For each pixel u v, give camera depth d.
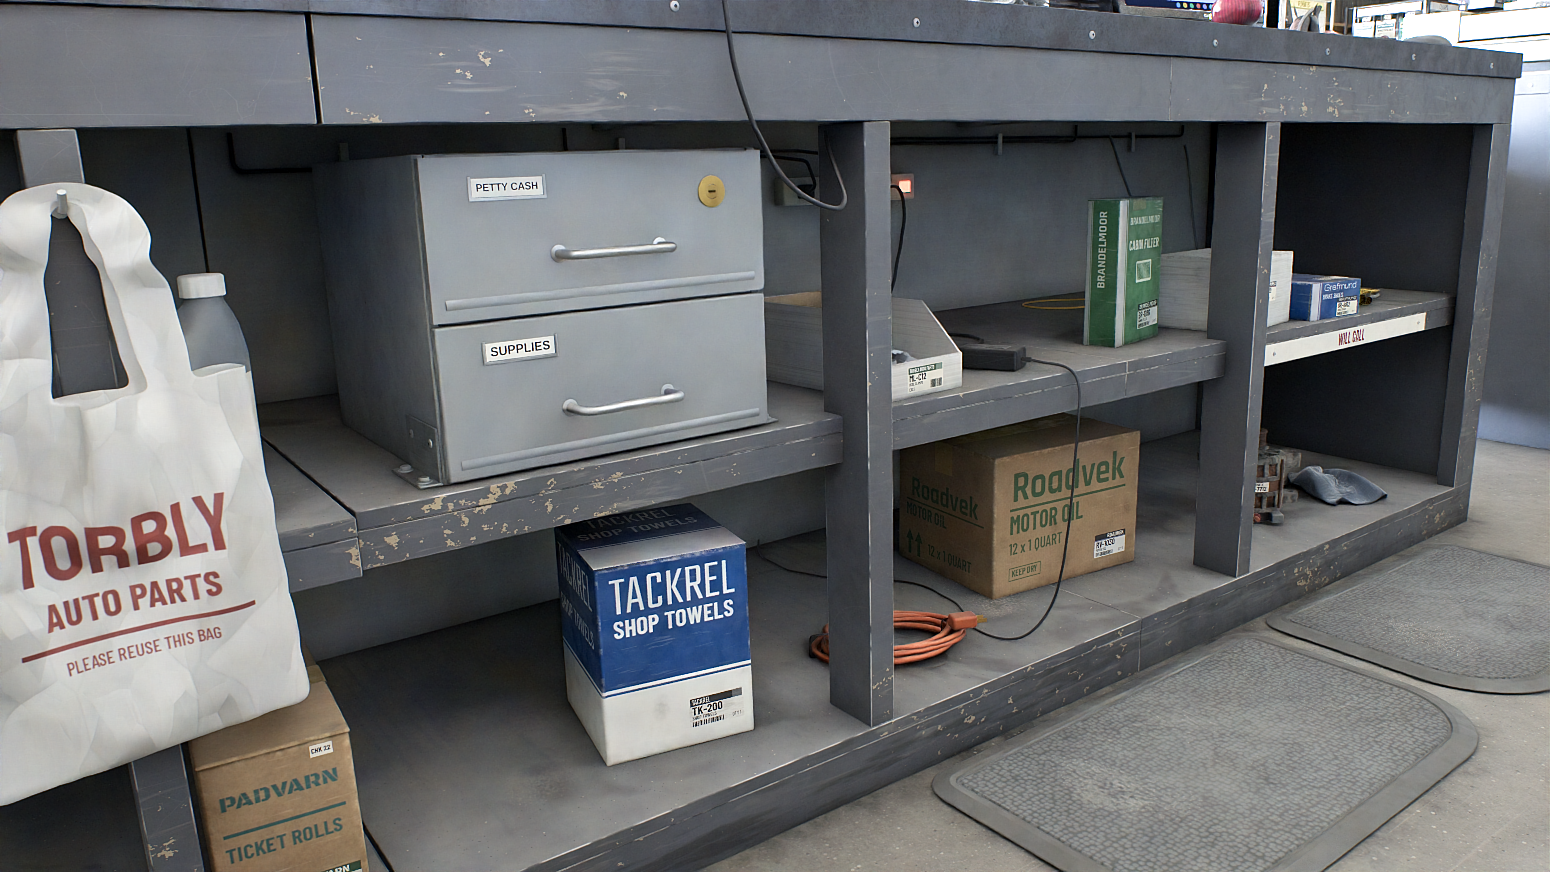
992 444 1.892
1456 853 1.294
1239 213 1.800
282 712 1.110
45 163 0.823
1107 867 1.282
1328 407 2.654
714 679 1.413
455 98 0.994
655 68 1.104
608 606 1.331
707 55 1.135
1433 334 2.429
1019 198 2.426
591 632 1.361
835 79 1.234
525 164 1.111
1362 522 2.179
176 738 0.899
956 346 1.545
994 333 2.012
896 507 2.368
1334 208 2.564
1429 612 1.949
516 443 1.157
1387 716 1.596
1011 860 1.317
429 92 0.979
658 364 1.241
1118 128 2.579
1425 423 2.474
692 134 1.926
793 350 1.586
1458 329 2.322
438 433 1.122
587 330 1.183
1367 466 2.563
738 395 1.312
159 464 0.864
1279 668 1.759
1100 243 1.807
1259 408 1.863
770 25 1.166
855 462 1.385
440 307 1.086
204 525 0.895
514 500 1.151
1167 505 2.326
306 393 1.625
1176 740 1.554
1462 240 2.287
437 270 1.078
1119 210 1.773
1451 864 1.274
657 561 1.348
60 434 0.822
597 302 1.184
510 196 1.107
